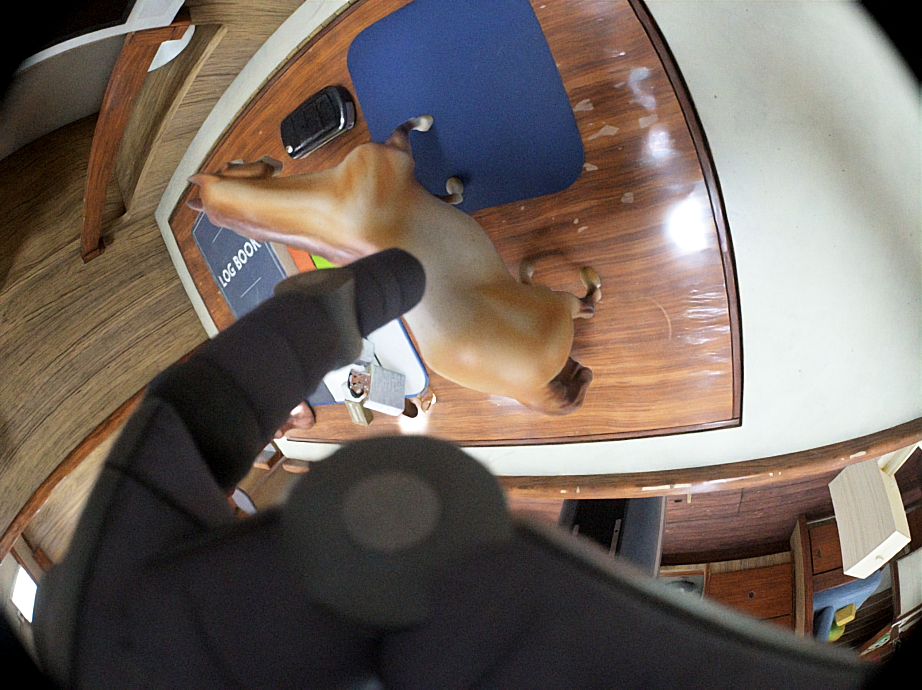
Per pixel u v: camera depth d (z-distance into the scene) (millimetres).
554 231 228
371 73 207
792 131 122
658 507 629
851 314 150
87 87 197
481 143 212
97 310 343
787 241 159
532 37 160
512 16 155
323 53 209
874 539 515
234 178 121
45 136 185
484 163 219
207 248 365
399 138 162
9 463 166
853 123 89
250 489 1782
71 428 285
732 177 159
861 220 118
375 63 202
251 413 52
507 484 362
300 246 129
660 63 142
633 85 157
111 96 122
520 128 197
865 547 544
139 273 409
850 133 94
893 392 143
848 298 147
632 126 172
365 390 321
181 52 186
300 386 64
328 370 75
